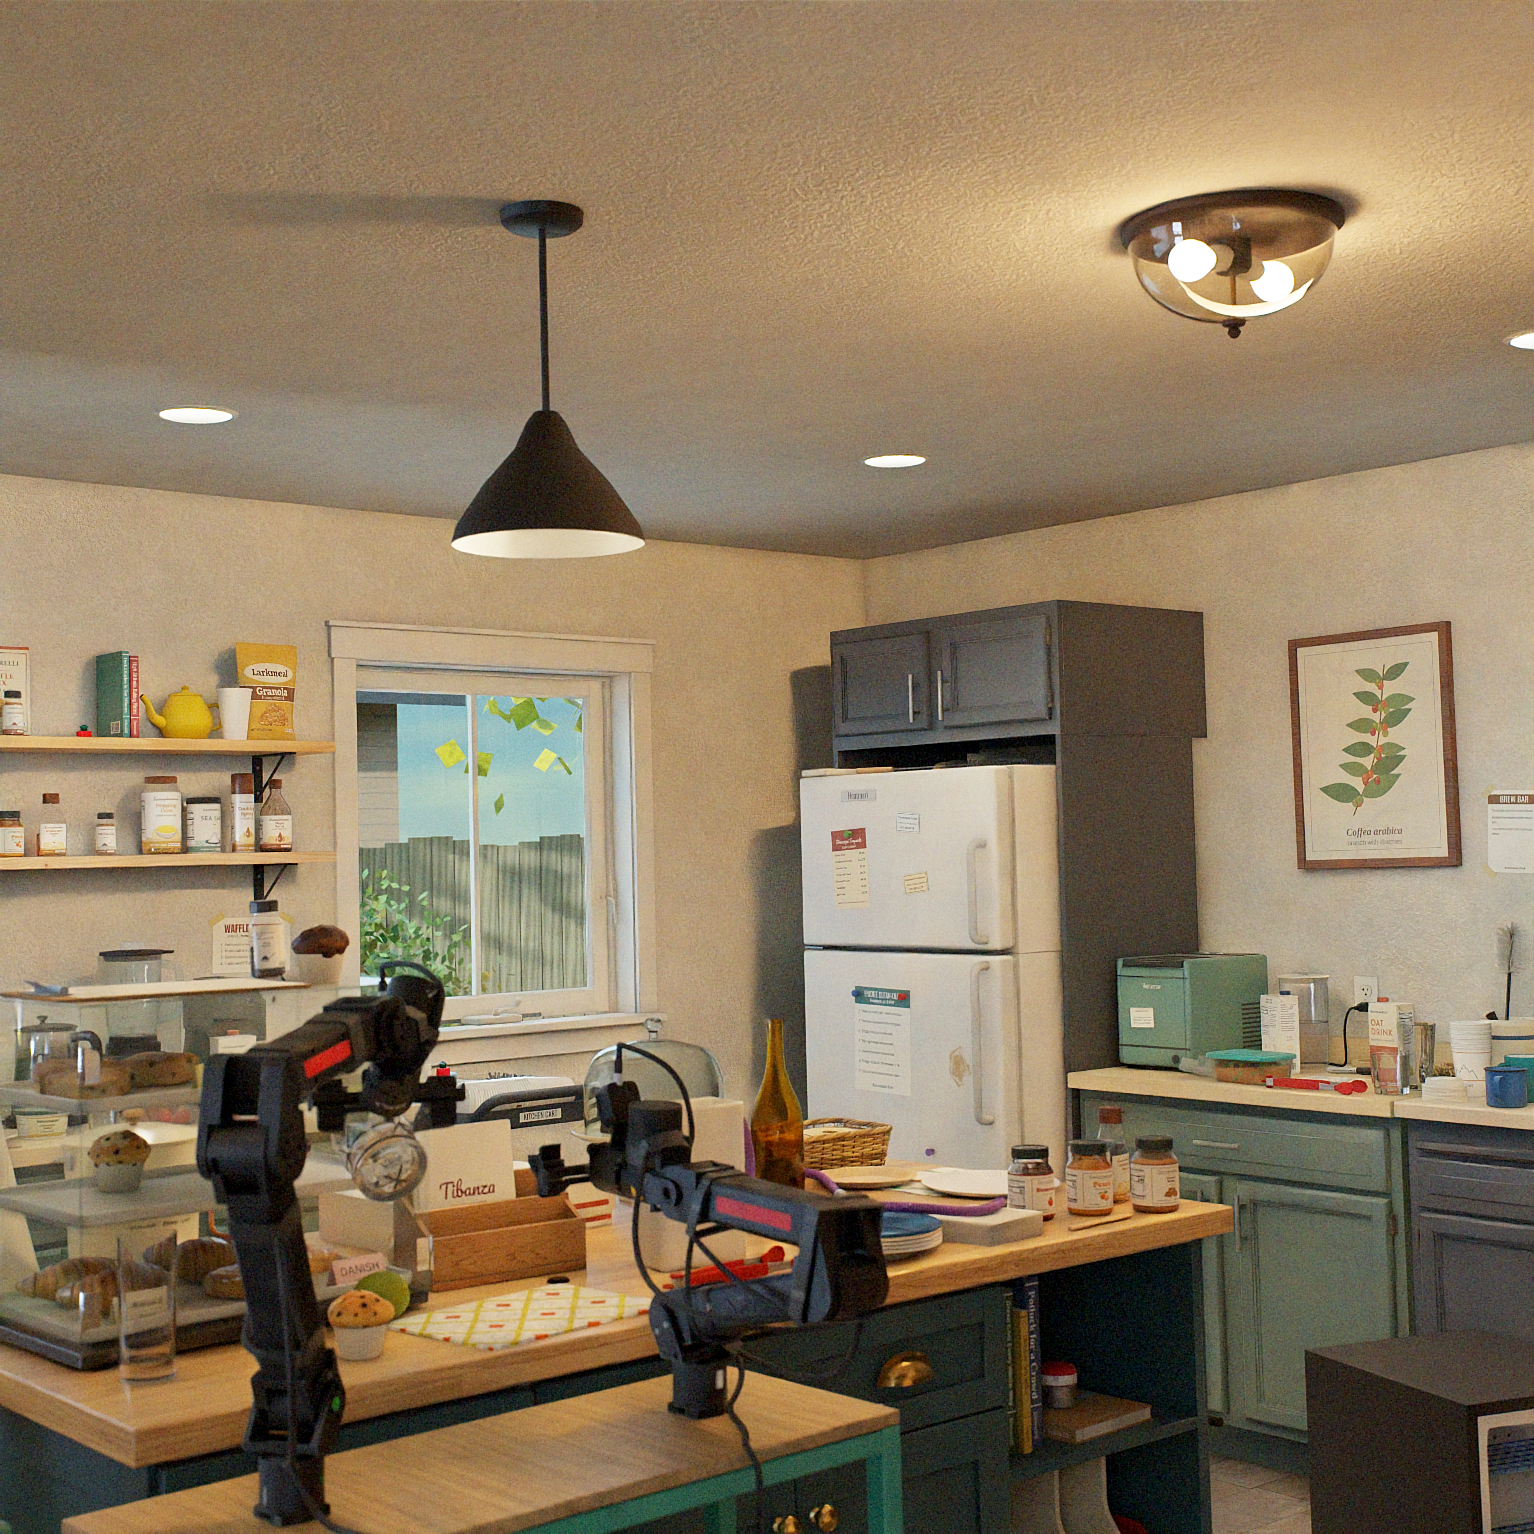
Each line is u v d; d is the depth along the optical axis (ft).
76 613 17.087
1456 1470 11.689
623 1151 8.098
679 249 10.948
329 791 18.470
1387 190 10.270
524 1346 8.132
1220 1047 17.729
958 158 9.620
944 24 8.067
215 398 14.199
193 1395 7.526
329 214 10.241
